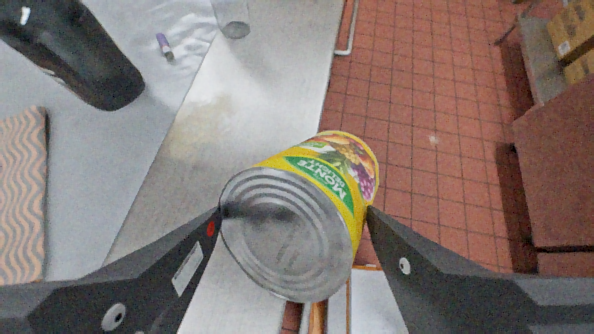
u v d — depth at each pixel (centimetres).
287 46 41.8
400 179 131.9
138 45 39.7
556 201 99.6
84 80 28.3
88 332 5.3
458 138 144.8
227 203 12.0
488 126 149.6
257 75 38.9
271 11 45.1
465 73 166.4
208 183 31.3
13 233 26.9
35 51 23.7
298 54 41.2
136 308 6.7
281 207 10.5
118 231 28.2
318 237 10.2
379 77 160.3
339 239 9.8
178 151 32.8
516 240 122.3
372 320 31.4
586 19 133.1
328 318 76.7
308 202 9.8
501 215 127.1
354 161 14.1
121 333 6.2
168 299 8.1
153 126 33.9
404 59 168.3
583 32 133.6
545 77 138.8
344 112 147.4
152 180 31.0
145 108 35.0
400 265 9.0
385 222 10.3
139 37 40.4
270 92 37.7
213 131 34.3
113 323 5.8
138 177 30.9
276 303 26.4
